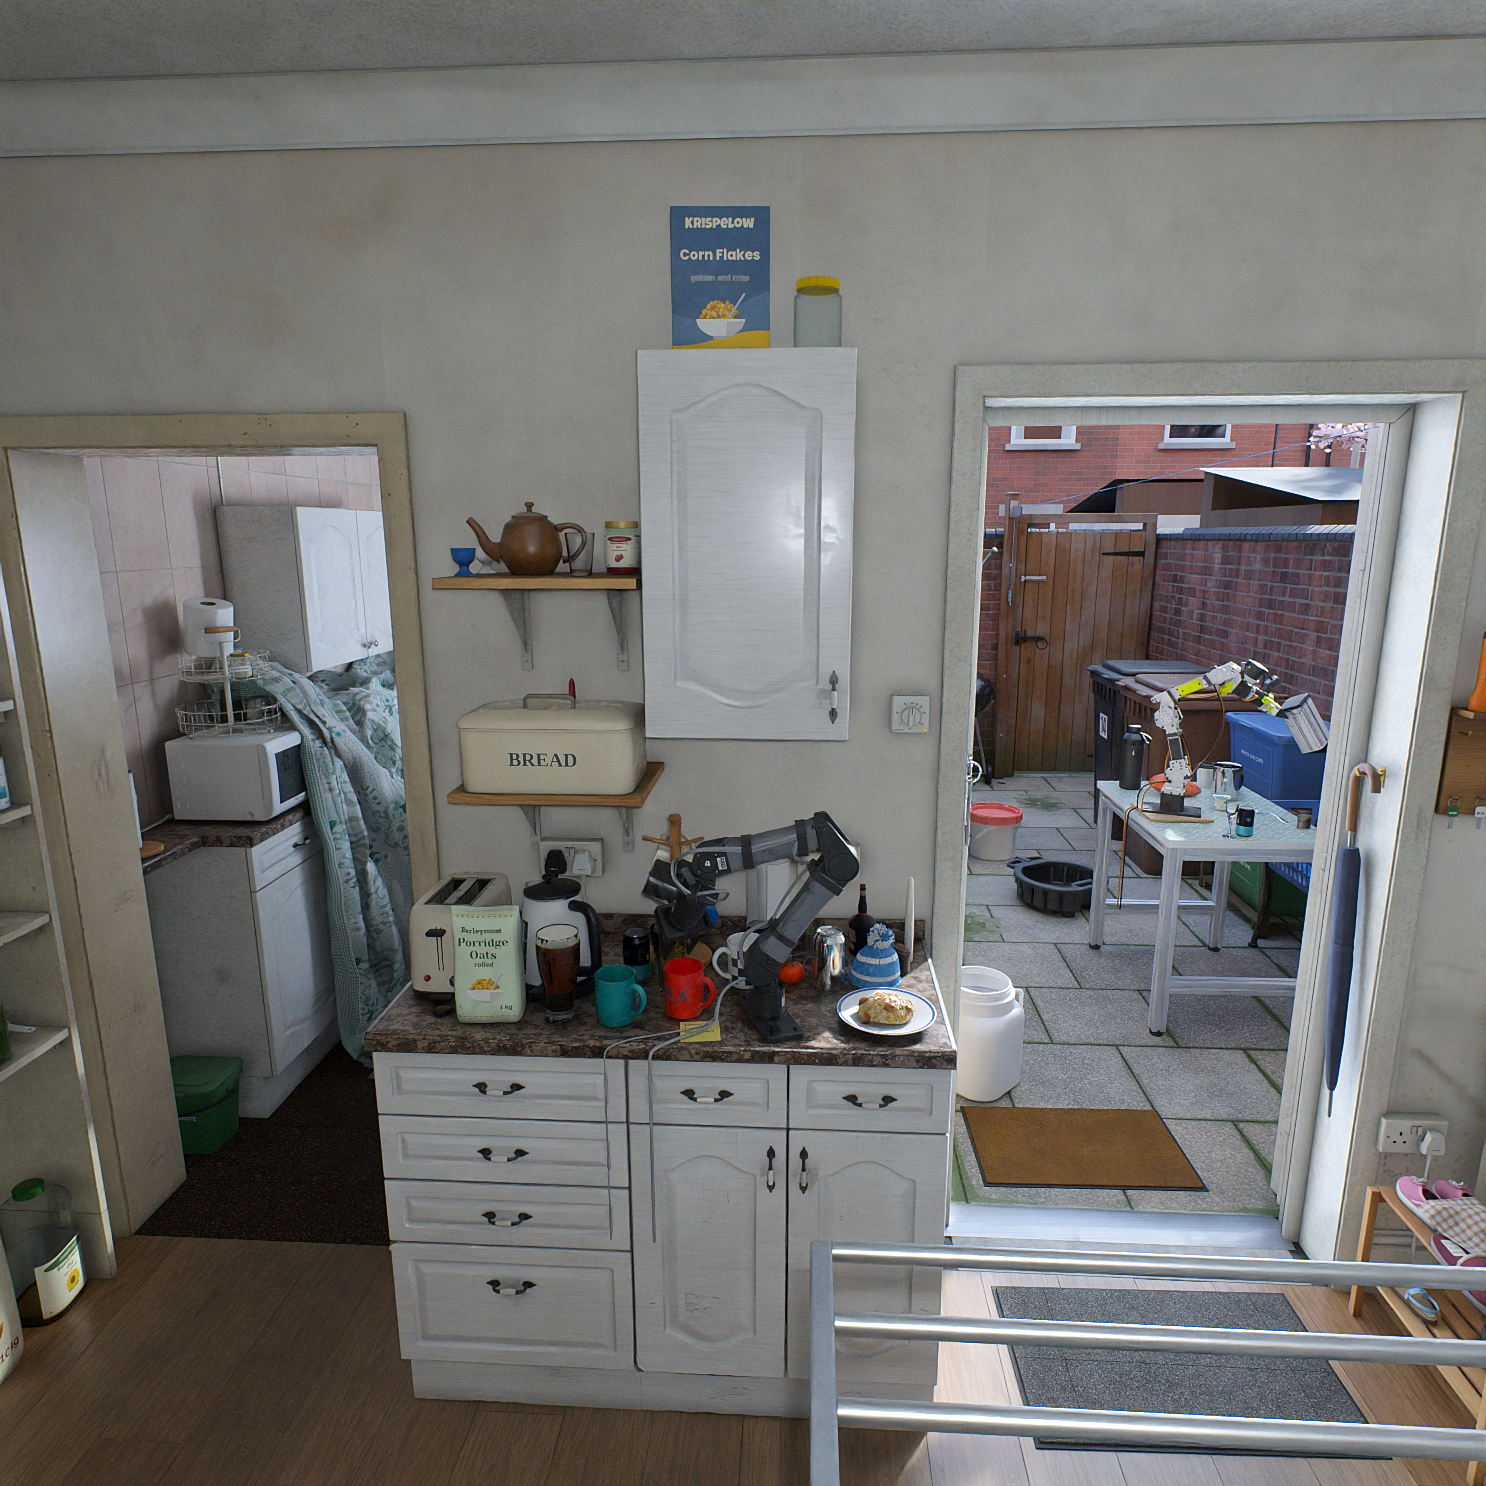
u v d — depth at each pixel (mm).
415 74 1869
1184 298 1952
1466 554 2008
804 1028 1861
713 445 1762
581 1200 1913
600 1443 2001
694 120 1926
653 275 2004
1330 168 1887
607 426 2074
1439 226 1897
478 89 1905
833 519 1777
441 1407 2084
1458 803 2122
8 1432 2027
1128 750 4083
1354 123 1868
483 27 1709
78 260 2067
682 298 1862
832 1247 699
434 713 2236
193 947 3000
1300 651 5021
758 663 1843
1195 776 5153
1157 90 1857
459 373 2070
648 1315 1962
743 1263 1924
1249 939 4481
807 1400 2043
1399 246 1909
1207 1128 3057
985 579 7188
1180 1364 2178
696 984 1887
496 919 1850
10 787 2170
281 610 3374
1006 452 13800
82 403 2132
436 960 1957
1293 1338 618
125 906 2557
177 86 1913
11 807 2149
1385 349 1950
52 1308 2296
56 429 2131
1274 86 1843
